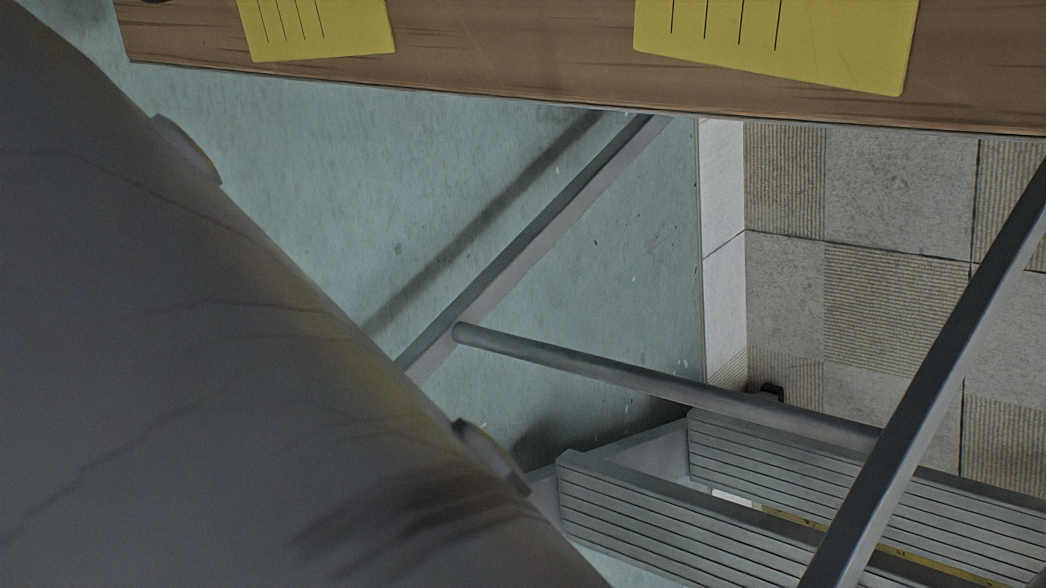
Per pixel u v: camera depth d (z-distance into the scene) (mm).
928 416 631
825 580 560
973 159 1139
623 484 952
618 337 1150
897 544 1081
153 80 673
